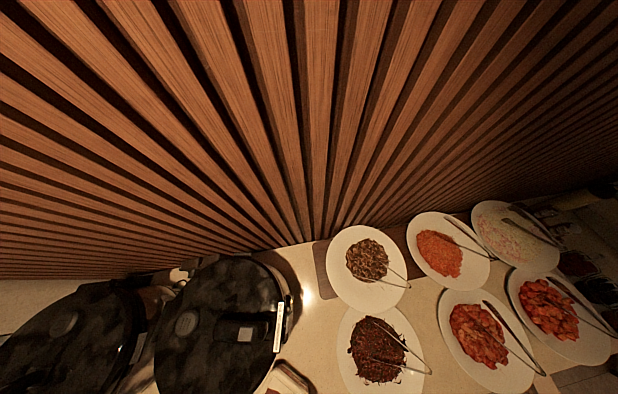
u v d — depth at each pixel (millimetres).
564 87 221
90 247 379
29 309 502
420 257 615
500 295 672
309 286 697
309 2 108
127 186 226
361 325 596
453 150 309
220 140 190
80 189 215
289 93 158
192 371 363
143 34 107
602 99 258
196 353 378
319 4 110
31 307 506
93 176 213
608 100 264
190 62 128
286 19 123
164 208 312
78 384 355
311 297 676
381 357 557
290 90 155
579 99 255
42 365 368
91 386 354
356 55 140
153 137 175
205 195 282
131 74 123
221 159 236
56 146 160
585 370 1150
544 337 566
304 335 613
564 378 1131
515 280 659
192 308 425
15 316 478
